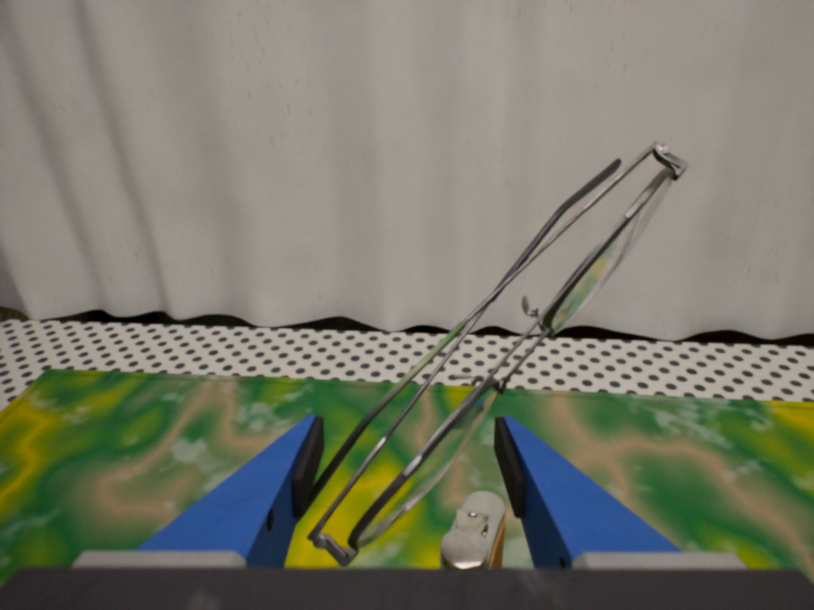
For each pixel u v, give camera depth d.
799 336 0.686
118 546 0.408
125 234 0.638
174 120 0.569
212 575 0.062
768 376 0.548
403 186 0.563
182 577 0.062
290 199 0.585
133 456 0.483
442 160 0.544
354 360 0.591
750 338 0.694
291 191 0.581
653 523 0.410
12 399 0.555
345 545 0.402
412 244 0.596
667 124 0.509
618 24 0.480
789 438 0.476
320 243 0.619
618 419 0.502
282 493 0.111
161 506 0.437
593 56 0.490
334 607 0.057
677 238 0.553
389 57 0.504
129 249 0.647
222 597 0.059
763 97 0.493
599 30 0.481
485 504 0.305
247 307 0.650
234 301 0.662
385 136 0.535
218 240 0.626
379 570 0.063
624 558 0.081
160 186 0.597
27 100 0.571
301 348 0.613
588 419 0.504
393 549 0.397
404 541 0.402
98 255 0.643
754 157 0.520
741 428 0.488
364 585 0.061
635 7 0.472
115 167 0.602
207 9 0.499
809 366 0.559
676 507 0.421
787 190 0.532
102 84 0.550
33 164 0.605
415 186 0.566
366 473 0.459
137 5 0.518
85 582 0.061
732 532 0.401
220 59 0.518
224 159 0.565
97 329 0.659
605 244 0.131
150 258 0.650
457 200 0.555
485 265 0.599
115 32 0.524
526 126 0.517
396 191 0.562
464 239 0.573
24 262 0.646
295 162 0.569
